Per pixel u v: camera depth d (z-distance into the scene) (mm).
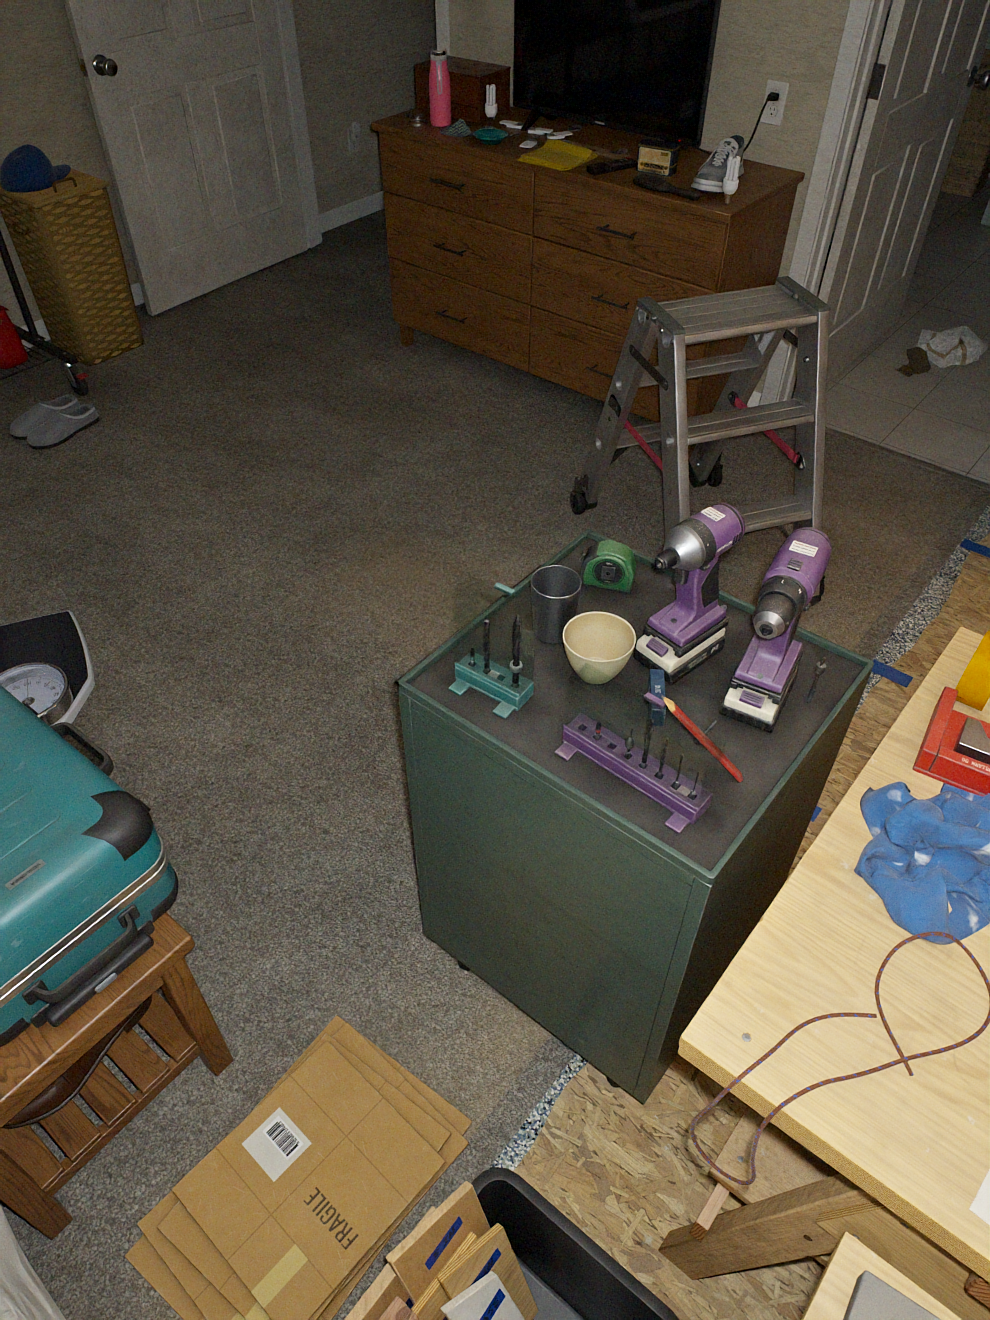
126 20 3346
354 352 3738
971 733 1113
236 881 1998
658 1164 1601
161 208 3769
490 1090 1688
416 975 1846
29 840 1254
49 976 1269
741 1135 1335
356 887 1988
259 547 2829
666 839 1110
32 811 1288
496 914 1505
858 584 2709
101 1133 1510
